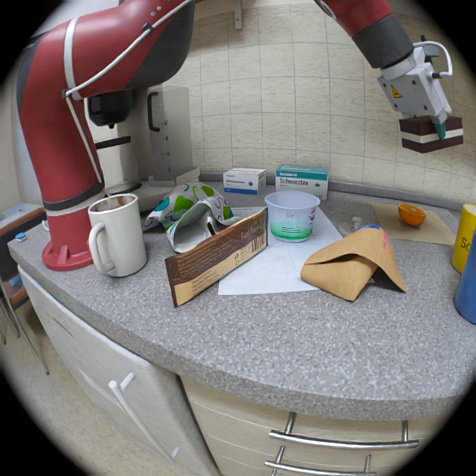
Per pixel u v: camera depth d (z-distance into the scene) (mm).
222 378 203
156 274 337
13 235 815
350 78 543
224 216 504
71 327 346
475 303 176
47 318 437
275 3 528
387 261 266
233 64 645
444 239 375
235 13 565
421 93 215
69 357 483
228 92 685
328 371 186
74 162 332
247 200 612
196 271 276
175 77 723
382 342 203
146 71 279
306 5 496
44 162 295
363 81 532
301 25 529
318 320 247
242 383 195
